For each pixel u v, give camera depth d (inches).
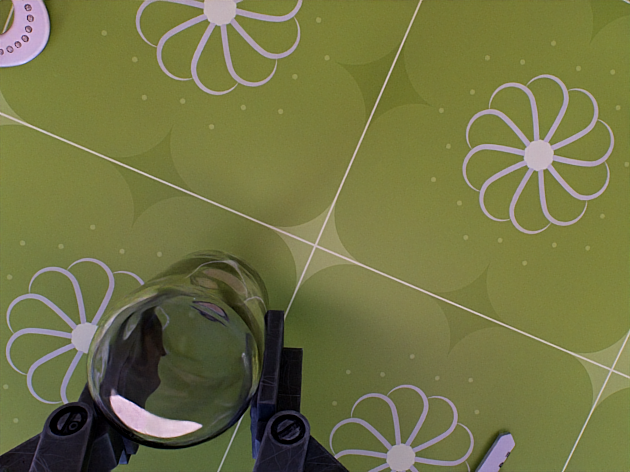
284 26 8.09
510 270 8.74
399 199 8.49
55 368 8.40
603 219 8.75
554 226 8.71
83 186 8.14
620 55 8.49
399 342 8.74
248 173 8.29
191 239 8.33
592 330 8.94
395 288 8.64
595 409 9.10
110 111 8.05
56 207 8.14
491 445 9.04
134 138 8.12
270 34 8.09
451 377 8.86
